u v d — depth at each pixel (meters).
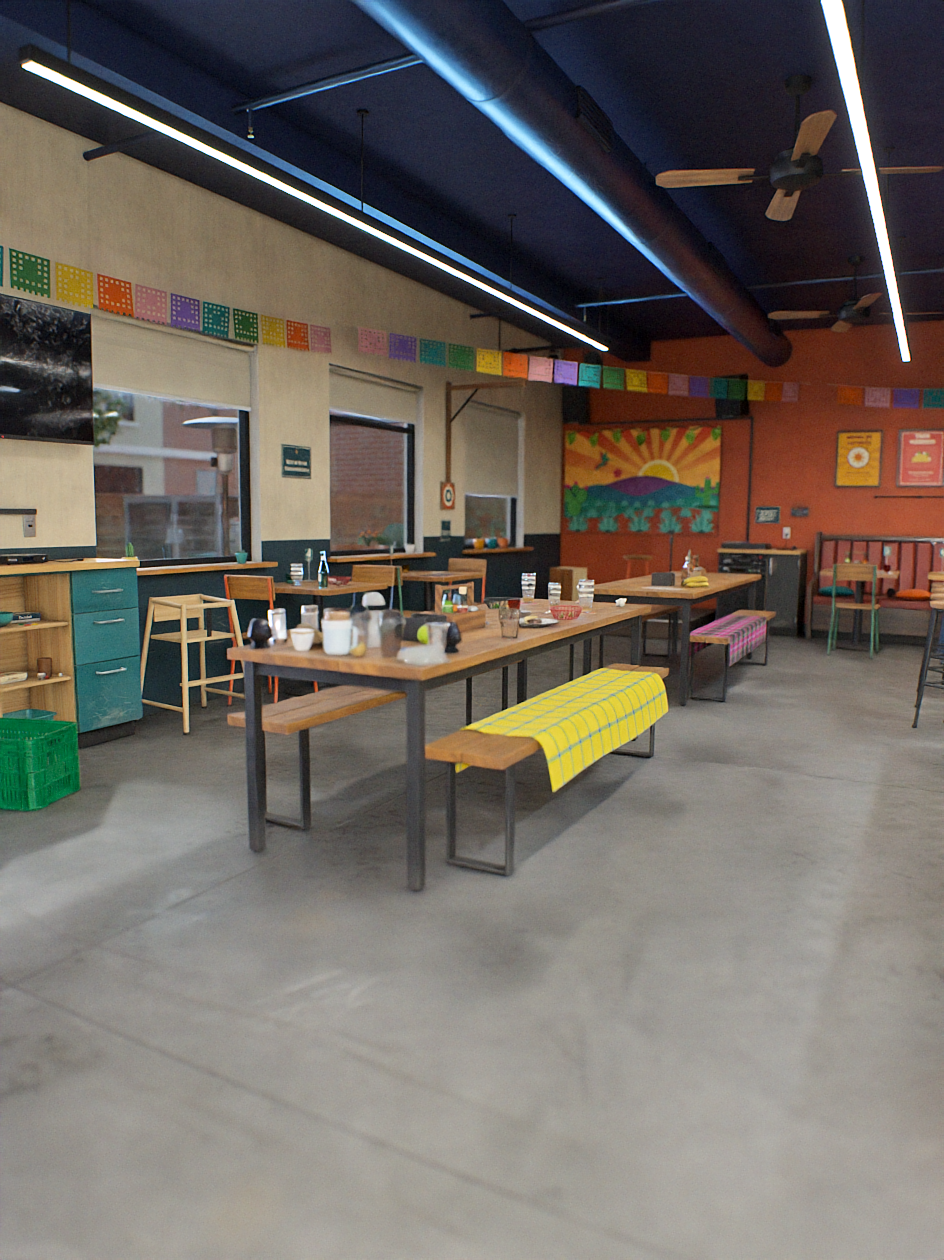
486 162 5.066
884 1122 1.723
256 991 2.229
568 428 10.781
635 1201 1.525
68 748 3.805
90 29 3.425
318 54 3.841
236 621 5.219
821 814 3.626
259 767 3.141
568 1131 1.713
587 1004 2.184
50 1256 1.375
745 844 3.288
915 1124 1.714
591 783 4.059
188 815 3.565
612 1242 1.432
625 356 9.973
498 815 3.610
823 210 5.730
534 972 2.343
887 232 4.441
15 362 4.322
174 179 5.247
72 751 3.835
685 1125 1.728
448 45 2.940
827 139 4.634
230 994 2.212
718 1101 1.802
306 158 4.662
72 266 4.620
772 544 9.781
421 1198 1.532
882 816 3.596
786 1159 1.625
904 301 8.036
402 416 7.771
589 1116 1.759
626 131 4.618
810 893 2.844
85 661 4.485
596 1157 1.639
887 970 2.337
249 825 3.169
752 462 9.787
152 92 3.736
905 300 7.998
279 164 4.561
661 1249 1.416
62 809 3.607
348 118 4.493
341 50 3.808
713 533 10.062
